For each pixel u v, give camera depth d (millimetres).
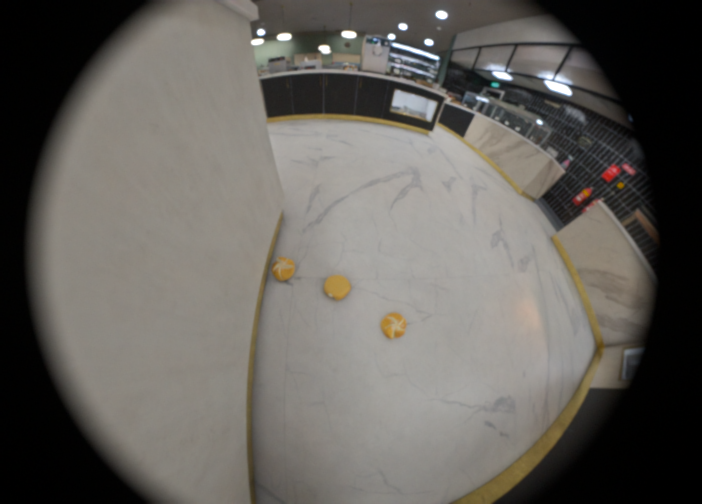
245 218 399
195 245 216
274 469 207
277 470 206
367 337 530
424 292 636
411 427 328
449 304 605
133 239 93
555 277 717
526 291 639
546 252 894
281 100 1773
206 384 182
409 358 485
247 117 293
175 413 89
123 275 78
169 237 155
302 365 460
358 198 938
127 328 72
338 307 588
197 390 154
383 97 1764
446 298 621
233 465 125
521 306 583
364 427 339
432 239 805
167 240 152
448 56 1901
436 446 263
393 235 797
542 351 401
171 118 102
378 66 1361
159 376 94
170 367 119
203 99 141
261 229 512
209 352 220
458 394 382
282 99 1760
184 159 156
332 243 745
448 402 369
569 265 783
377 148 1455
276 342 495
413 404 382
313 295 607
